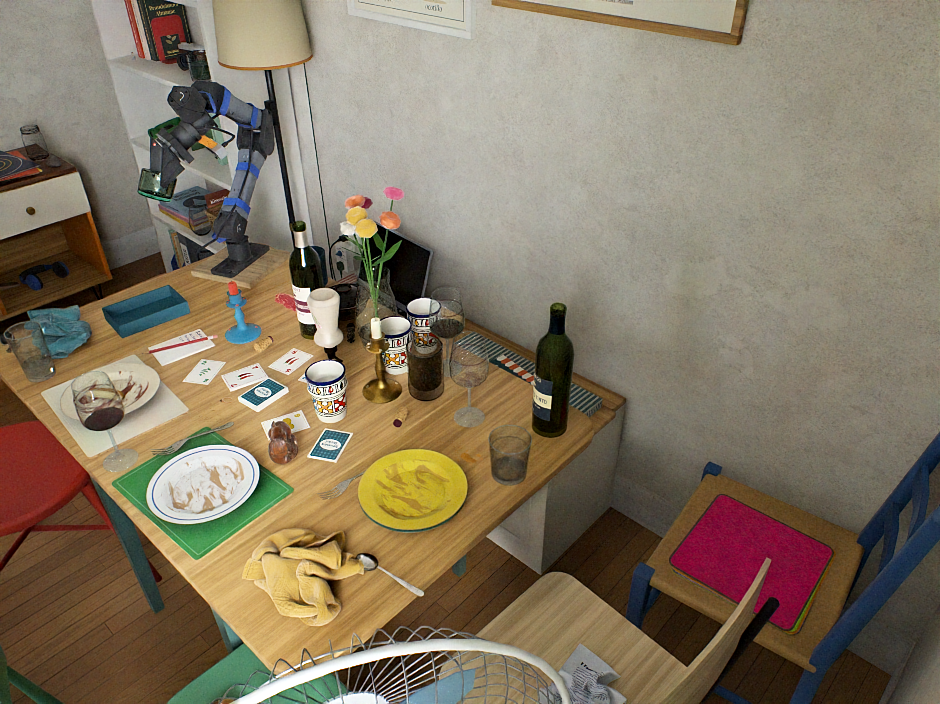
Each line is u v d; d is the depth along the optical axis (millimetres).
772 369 1726
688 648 1934
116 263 3650
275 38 2114
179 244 3221
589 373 2156
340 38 2267
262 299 1957
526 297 2199
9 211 2814
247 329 1806
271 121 2062
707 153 1603
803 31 1367
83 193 2992
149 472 1419
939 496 1580
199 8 2208
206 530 1300
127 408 1550
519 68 1850
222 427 1526
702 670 1041
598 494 2218
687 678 997
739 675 1871
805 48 1377
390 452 1470
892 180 1373
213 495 1359
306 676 498
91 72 3232
